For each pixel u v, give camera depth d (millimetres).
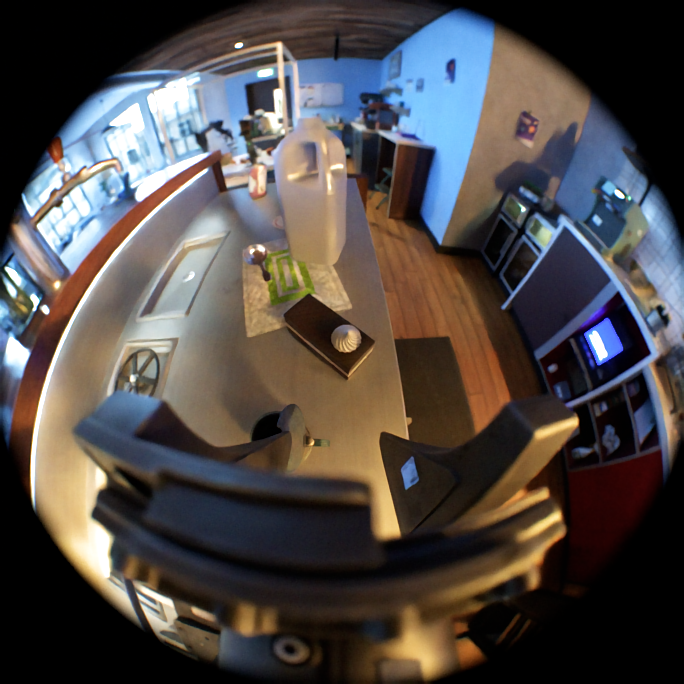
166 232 443
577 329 810
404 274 1702
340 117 3108
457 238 1726
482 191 1284
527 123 666
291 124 3251
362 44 1203
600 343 693
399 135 1675
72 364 184
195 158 539
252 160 1389
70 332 182
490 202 1356
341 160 270
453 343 1359
